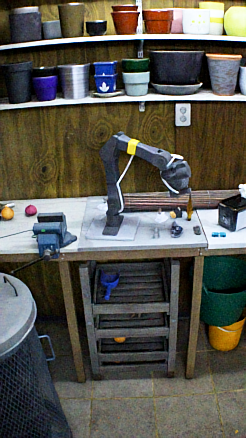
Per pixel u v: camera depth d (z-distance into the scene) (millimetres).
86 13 1861
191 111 2109
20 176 2264
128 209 2102
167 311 2020
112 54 1965
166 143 2191
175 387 2189
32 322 1403
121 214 2095
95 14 1865
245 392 2109
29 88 1789
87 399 2129
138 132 2161
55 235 1651
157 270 2344
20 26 1636
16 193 2311
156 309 2012
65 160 2227
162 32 1648
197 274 1892
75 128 2144
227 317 2209
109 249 1813
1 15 1844
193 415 1995
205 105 2094
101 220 2005
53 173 2260
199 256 1847
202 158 2232
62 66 1712
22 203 2280
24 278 2585
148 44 1943
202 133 2166
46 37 1822
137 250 1826
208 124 2142
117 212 1867
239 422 1921
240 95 1819
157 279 2263
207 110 2106
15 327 1310
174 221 1963
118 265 2337
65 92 1782
